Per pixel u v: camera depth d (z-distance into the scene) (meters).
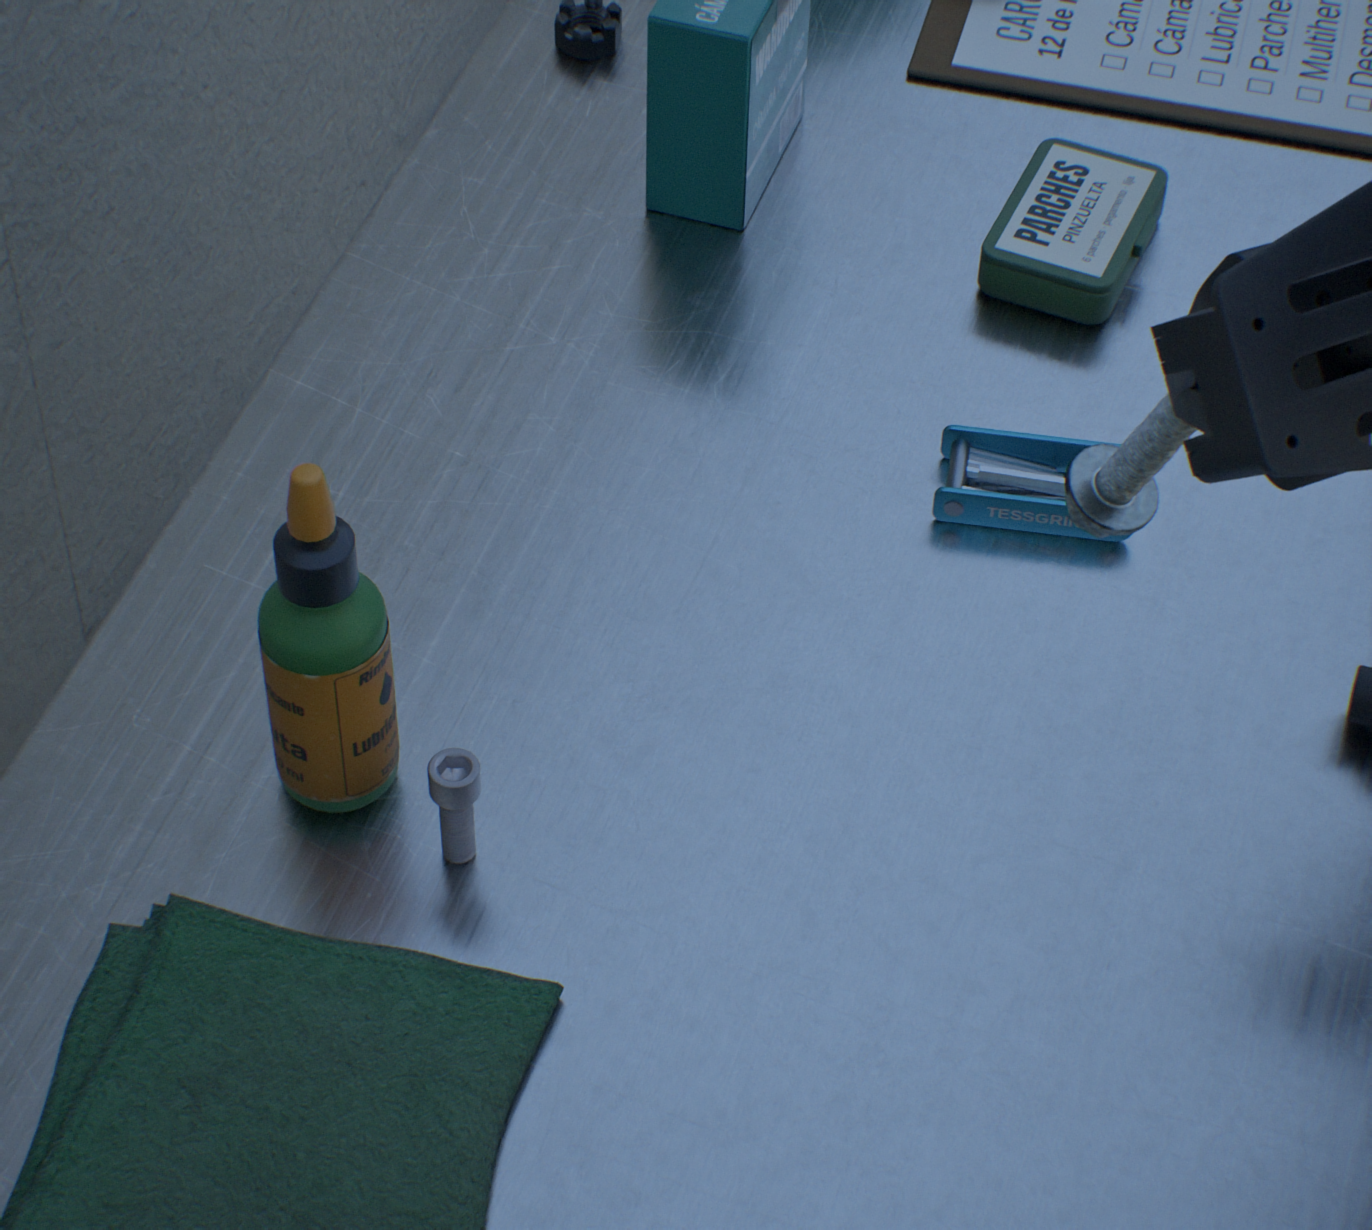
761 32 1.174
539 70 1.310
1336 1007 0.960
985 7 1.338
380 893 0.988
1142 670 1.063
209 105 1.807
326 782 0.993
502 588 1.088
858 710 1.048
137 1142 0.910
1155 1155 0.920
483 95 1.297
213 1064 0.930
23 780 1.021
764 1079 0.938
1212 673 1.062
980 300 1.204
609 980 0.964
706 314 1.196
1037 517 1.104
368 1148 0.909
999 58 1.311
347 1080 0.927
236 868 0.995
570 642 1.069
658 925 0.980
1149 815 1.016
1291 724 1.045
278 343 2.021
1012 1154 0.920
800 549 1.103
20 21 1.543
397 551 1.100
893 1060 0.944
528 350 1.180
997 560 1.101
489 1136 0.913
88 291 1.706
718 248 1.225
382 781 1.005
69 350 1.701
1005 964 0.971
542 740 1.036
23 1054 0.942
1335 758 1.035
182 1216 0.892
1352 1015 0.958
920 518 1.116
